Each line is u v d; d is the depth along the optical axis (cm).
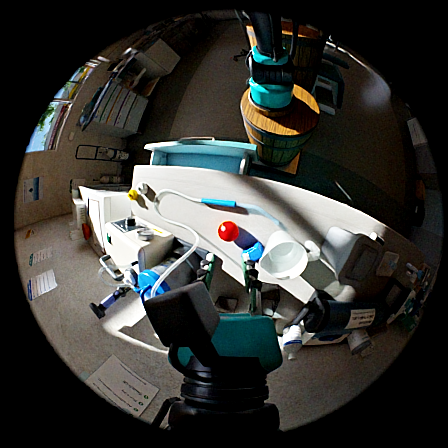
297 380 17.5
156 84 114.5
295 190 30.2
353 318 20.1
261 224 34.6
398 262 19.5
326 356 24.7
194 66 93.0
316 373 17.9
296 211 31.2
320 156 93.2
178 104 116.7
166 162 55.4
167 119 125.4
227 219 36.9
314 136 89.7
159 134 133.0
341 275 17.8
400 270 18.7
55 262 26.4
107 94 46.1
